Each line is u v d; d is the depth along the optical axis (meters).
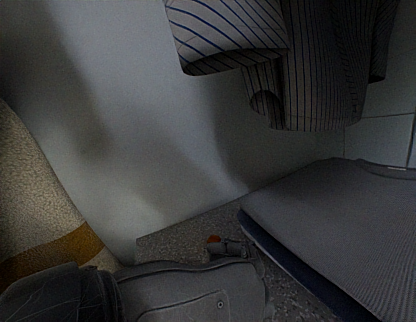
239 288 0.062
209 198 0.316
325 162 0.311
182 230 0.250
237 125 0.329
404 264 0.085
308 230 0.137
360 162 0.279
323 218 0.149
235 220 0.256
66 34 0.170
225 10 0.076
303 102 0.131
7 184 0.124
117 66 0.208
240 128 0.334
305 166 0.456
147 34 0.221
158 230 0.270
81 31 0.177
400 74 0.268
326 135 0.458
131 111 0.228
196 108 0.280
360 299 0.073
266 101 0.142
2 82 0.151
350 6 0.183
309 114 0.136
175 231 0.250
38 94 0.165
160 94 0.246
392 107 0.290
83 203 0.205
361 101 0.194
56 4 0.164
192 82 0.270
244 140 0.343
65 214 0.148
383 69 0.240
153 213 0.263
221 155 0.318
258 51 0.119
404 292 0.073
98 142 0.209
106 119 0.211
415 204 0.134
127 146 0.231
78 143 0.195
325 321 0.095
